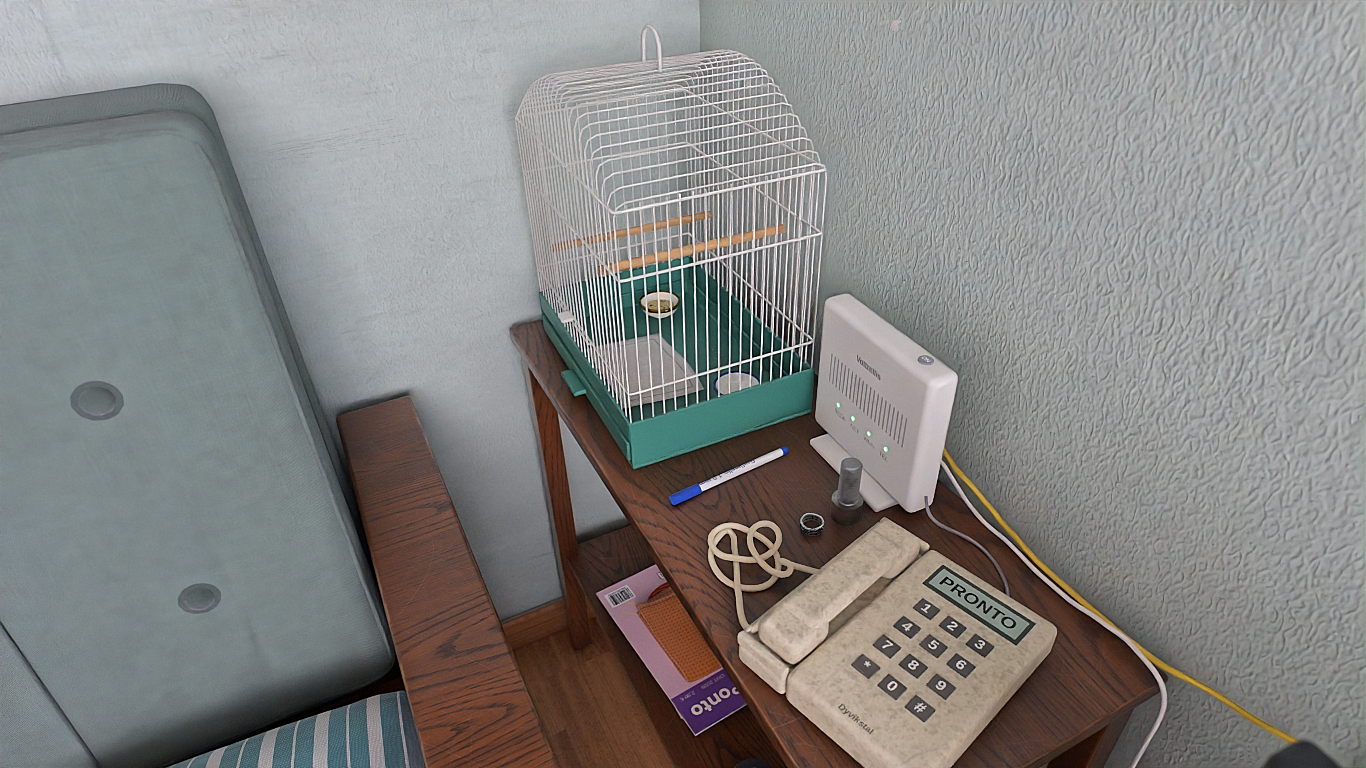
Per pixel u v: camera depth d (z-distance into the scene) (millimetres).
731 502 800
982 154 667
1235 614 577
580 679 1398
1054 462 693
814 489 812
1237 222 498
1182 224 530
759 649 615
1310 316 475
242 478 727
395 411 1032
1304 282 473
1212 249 517
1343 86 427
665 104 984
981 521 764
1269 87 460
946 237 733
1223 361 531
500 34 918
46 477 653
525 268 1084
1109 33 537
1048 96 594
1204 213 515
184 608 754
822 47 814
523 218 1046
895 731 557
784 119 912
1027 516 742
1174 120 515
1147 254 559
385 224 968
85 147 578
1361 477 475
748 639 623
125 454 673
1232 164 490
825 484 817
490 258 1054
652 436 829
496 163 993
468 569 809
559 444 1182
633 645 1153
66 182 576
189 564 739
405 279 1015
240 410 701
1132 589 656
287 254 934
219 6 785
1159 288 558
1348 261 449
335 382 1042
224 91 823
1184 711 643
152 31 771
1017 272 669
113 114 654
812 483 819
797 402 897
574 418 920
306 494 762
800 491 810
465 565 813
